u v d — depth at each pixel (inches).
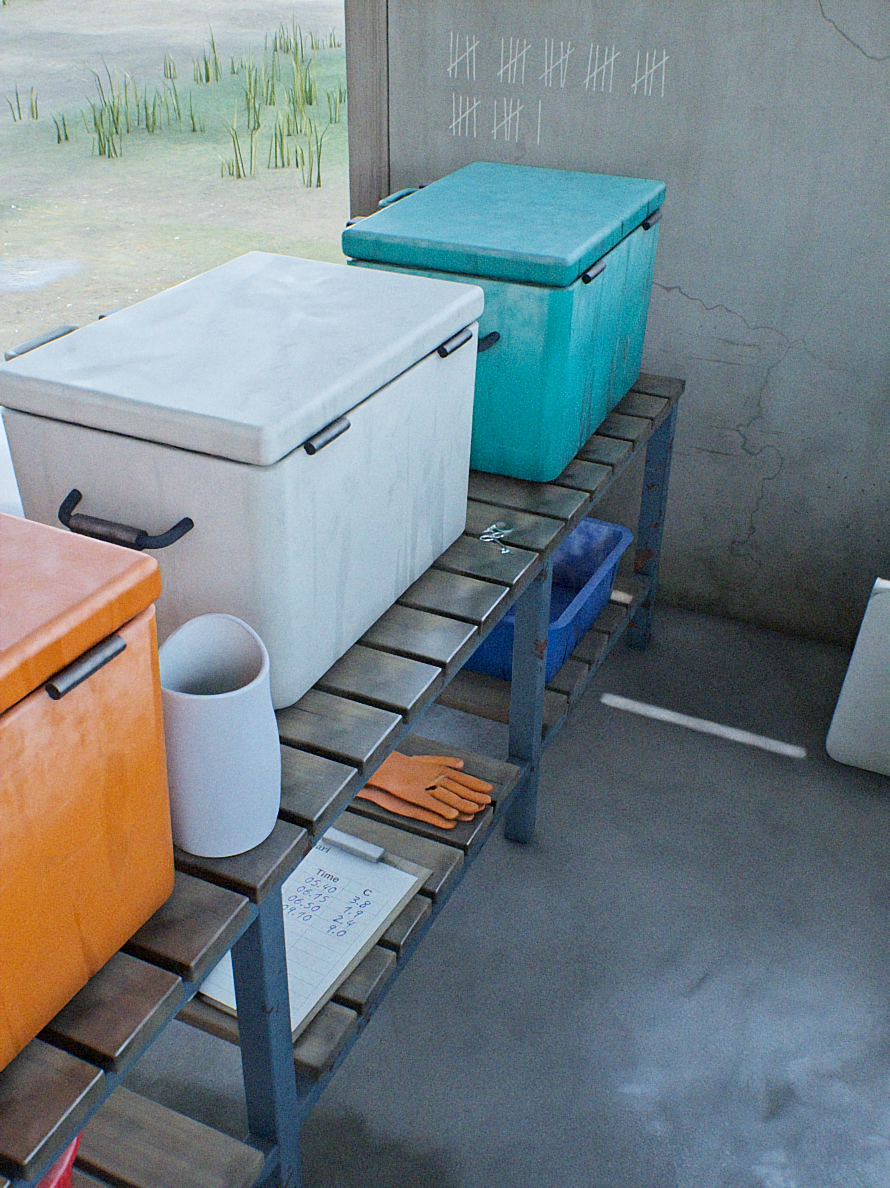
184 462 47.08
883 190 81.44
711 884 75.33
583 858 77.08
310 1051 55.35
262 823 45.37
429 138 93.20
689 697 91.83
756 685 93.28
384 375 52.16
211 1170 50.40
